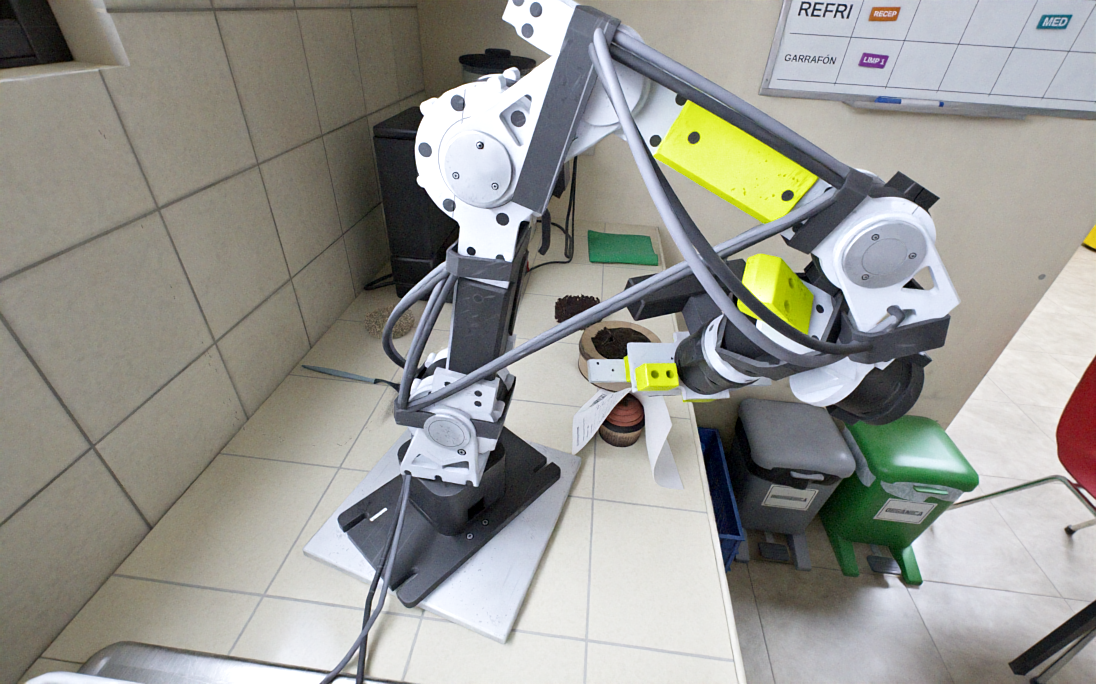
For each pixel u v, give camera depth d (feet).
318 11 2.261
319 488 1.791
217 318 1.833
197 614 1.415
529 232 1.208
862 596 4.575
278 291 2.182
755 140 0.834
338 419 2.081
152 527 1.641
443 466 1.466
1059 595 4.682
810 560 4.850
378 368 2.375
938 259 0.892
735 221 4.017
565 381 2.367
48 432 1.279
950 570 4.838
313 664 1.326
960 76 3.263
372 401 2.183
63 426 1.315
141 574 1.501
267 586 1.491
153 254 1.533
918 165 3.634
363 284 3.001
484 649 1.378
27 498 1.246
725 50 3.351
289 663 1.325
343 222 2.682
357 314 2.758
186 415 1.730
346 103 2.588
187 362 1.712
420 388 1.343
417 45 3.459
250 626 1.396
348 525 1.605
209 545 1.589
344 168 2.635
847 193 0.837
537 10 0.791
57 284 1.263
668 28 3.314
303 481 1.812
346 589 1.495
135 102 1.423
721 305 0.656
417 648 1.371
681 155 0.866
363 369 2.363
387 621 1.426
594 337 2.408
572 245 3.561
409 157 2.400
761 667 4.033
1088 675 4.111
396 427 2.060
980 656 4.191
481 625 1.392
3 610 1.217
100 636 1.355
